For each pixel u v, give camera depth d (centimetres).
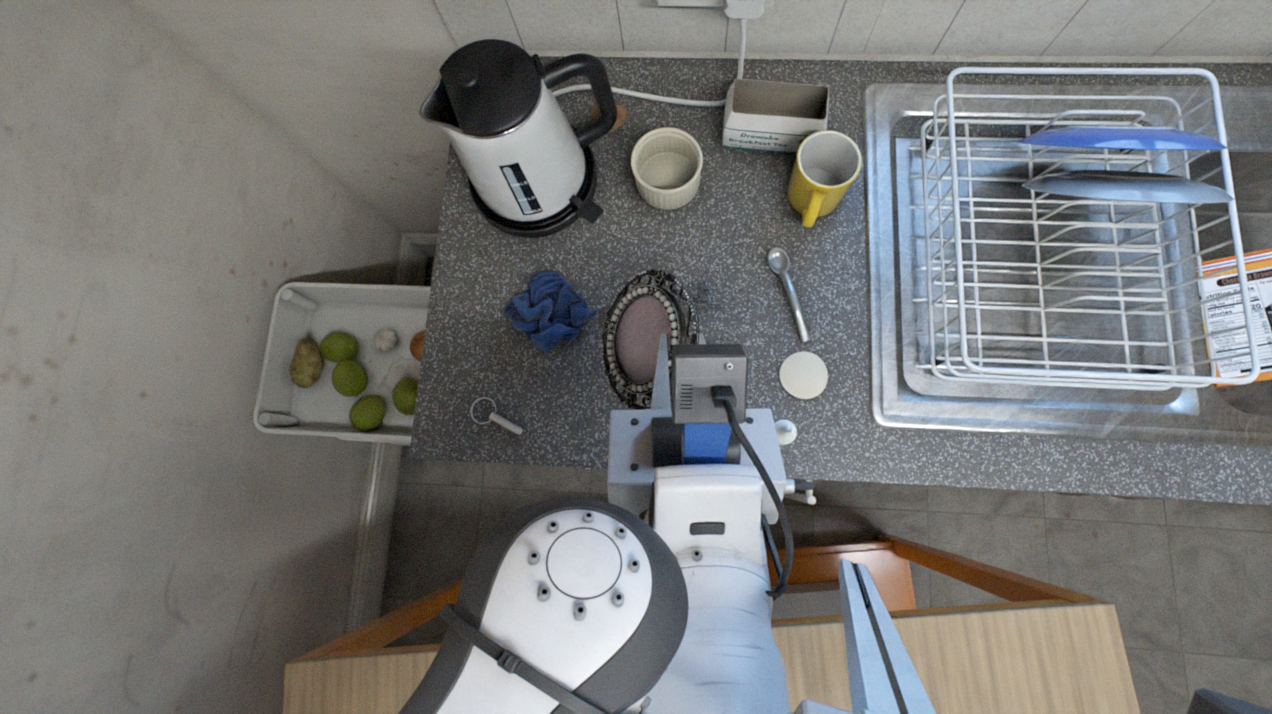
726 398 32.3
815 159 81.6
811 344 79.7
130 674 92.0
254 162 112.3
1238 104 83.0
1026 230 81.7
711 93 87.9
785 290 81.4
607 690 23.2
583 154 82.5
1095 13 77.7
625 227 84.4
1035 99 84.8
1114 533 157.4
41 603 79.0
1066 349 78.2
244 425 112.5
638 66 89.4
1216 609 152.6
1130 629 152.7
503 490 167.9
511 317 79.4
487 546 26.8
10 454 74.6
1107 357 77.7
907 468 75.9
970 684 74.7
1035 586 87.8
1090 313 79.0
